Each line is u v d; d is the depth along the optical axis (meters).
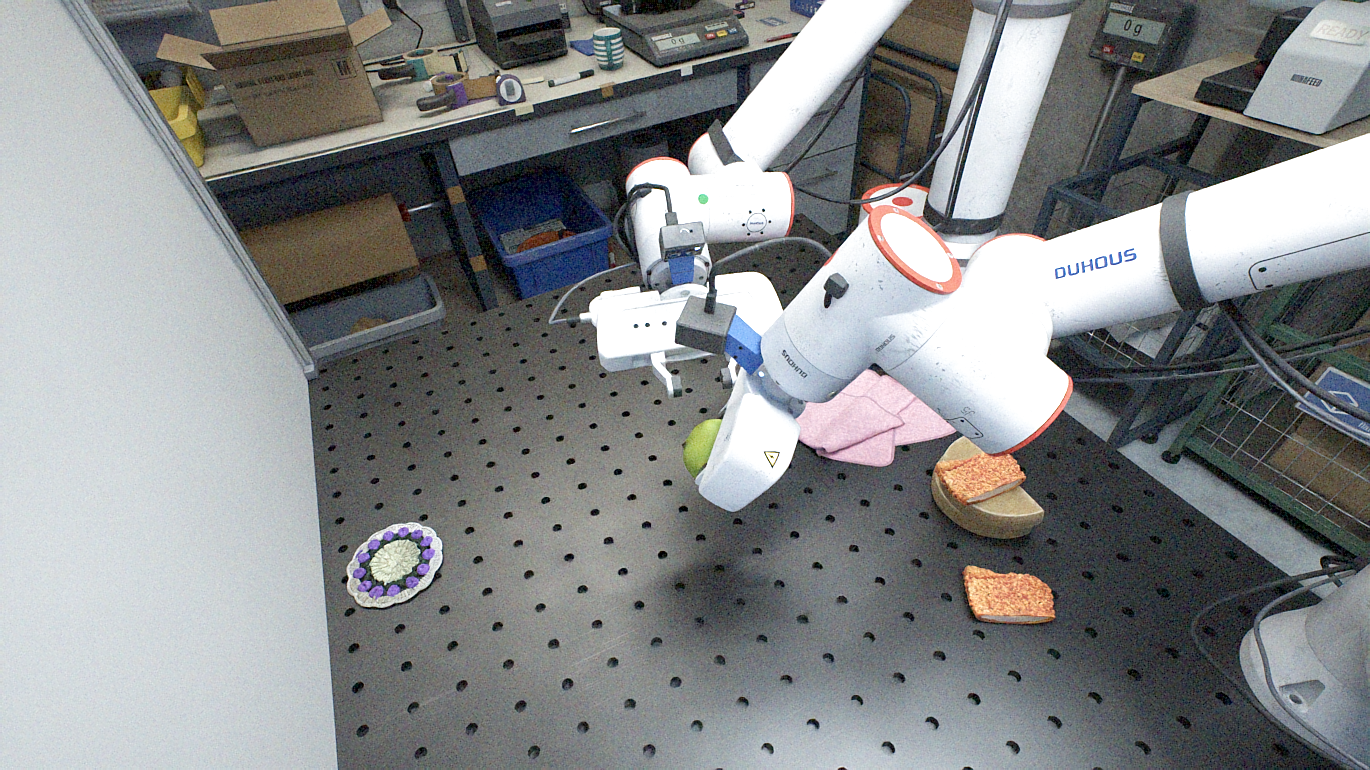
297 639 0.679
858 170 2.556
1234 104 1.453
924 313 0.443
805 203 2.389
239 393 0.780
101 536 0.444
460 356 1.120
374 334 2.007
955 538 0.795
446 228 2.593
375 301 2.178
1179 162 1.887
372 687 0.716
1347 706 0.583
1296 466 1.666
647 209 0.733
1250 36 1.777
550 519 0.861
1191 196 0.440
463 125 1.693
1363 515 1.583
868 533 0.809
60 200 0.562
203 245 0.856
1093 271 0.466
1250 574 0.736
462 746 0.665
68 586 0.399
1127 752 0.619
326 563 0.837
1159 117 2.032
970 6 2.308
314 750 0.624
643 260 0.726
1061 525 0.797
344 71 1.625
